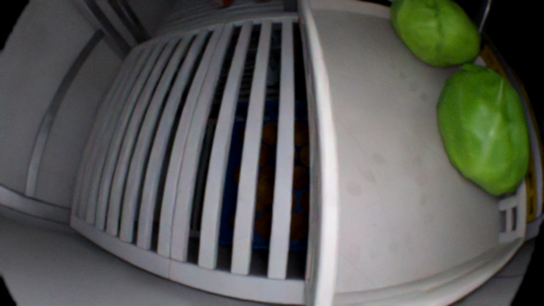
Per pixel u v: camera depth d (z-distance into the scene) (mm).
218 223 183
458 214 117
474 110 75
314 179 139
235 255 165
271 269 156
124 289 126
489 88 58
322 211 90
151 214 196
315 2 229
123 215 195
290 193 176
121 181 217
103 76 308
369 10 216
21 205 100
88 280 105
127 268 186
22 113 109
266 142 575
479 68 71
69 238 184
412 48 162
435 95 161
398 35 183
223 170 196
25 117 119
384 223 134
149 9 385
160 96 249
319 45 124
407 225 129
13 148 96
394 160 149
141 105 250
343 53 197
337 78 185
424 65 178
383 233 132
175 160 206
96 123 270
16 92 79
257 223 488
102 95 319
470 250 99
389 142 155
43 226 151
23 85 94
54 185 204
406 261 119
